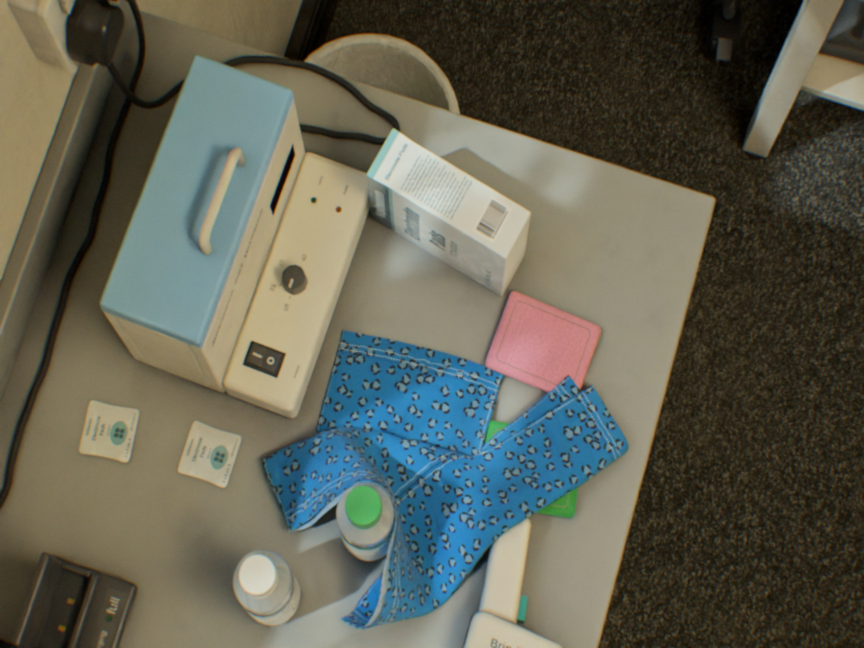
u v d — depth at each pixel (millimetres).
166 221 1491
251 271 1586
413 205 1572
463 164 1701
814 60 2468
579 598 1600
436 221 1574
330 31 2715
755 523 2531
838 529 2529
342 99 1717
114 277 1479
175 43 1732
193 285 1477
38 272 1647
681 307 1666
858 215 2643
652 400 1645
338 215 1641
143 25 1736
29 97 1545
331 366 1653
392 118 1705
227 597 1601
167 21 1738
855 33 2432
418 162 1575
